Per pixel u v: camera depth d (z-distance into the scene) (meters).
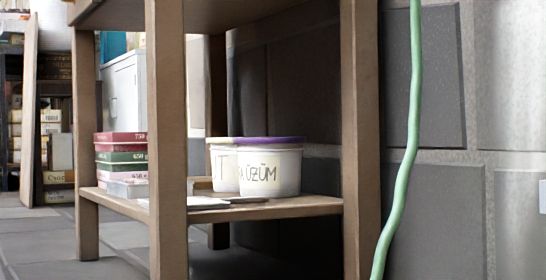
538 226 1.086
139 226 2.816
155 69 1.255
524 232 1.113
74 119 2.065
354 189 1.414
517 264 1.129
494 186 1.173
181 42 1.273
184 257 1.276
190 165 2.665
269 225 2.005
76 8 1.870
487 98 1.187
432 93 1.317
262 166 1.592
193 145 2.628
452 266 1.277
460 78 1.247
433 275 1.328
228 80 2.279
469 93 1.232
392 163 1.444
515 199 1.129
